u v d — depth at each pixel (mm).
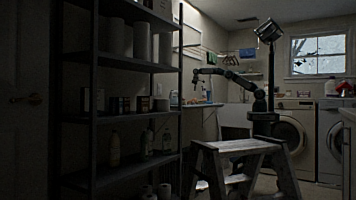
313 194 2307
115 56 1289
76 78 1464
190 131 2795
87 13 1533
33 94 1096
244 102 3724
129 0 1384
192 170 1073
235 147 1036
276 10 2999
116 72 1757
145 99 1590
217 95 3554
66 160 1407
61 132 1333
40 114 1128
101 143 1636
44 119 1144
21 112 1058
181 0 2596
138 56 1568
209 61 2717
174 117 2478
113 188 1734
